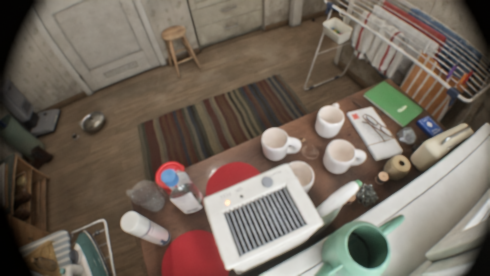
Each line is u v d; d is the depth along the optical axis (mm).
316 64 2376
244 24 2635
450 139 642
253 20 2646
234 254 367
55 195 1687
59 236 670
